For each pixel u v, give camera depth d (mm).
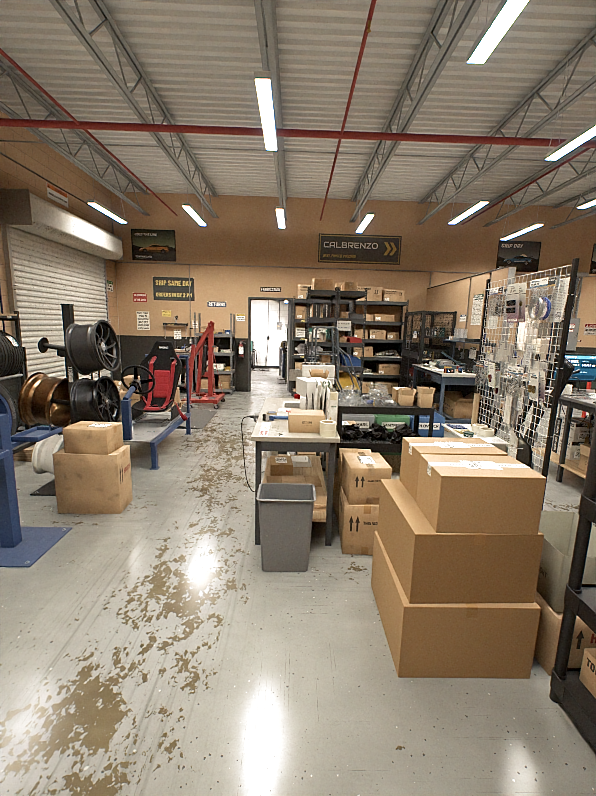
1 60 4294
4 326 5411
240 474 4215
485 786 1392
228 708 1650
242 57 4182
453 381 5973
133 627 2072
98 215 8014
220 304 8996
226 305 9003
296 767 1436
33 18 3702
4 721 1572
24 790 1344
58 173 6645
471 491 1685
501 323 5737
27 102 5167
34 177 6042
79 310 7289
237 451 4971
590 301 9119
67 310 3548
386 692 1741
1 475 2643
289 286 8949
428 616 1759
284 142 6022
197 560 2670
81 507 3261
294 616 2181
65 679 1762
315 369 3969
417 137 4536
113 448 3258
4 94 4929
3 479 2648
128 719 1593
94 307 7839
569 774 1437
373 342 8744
